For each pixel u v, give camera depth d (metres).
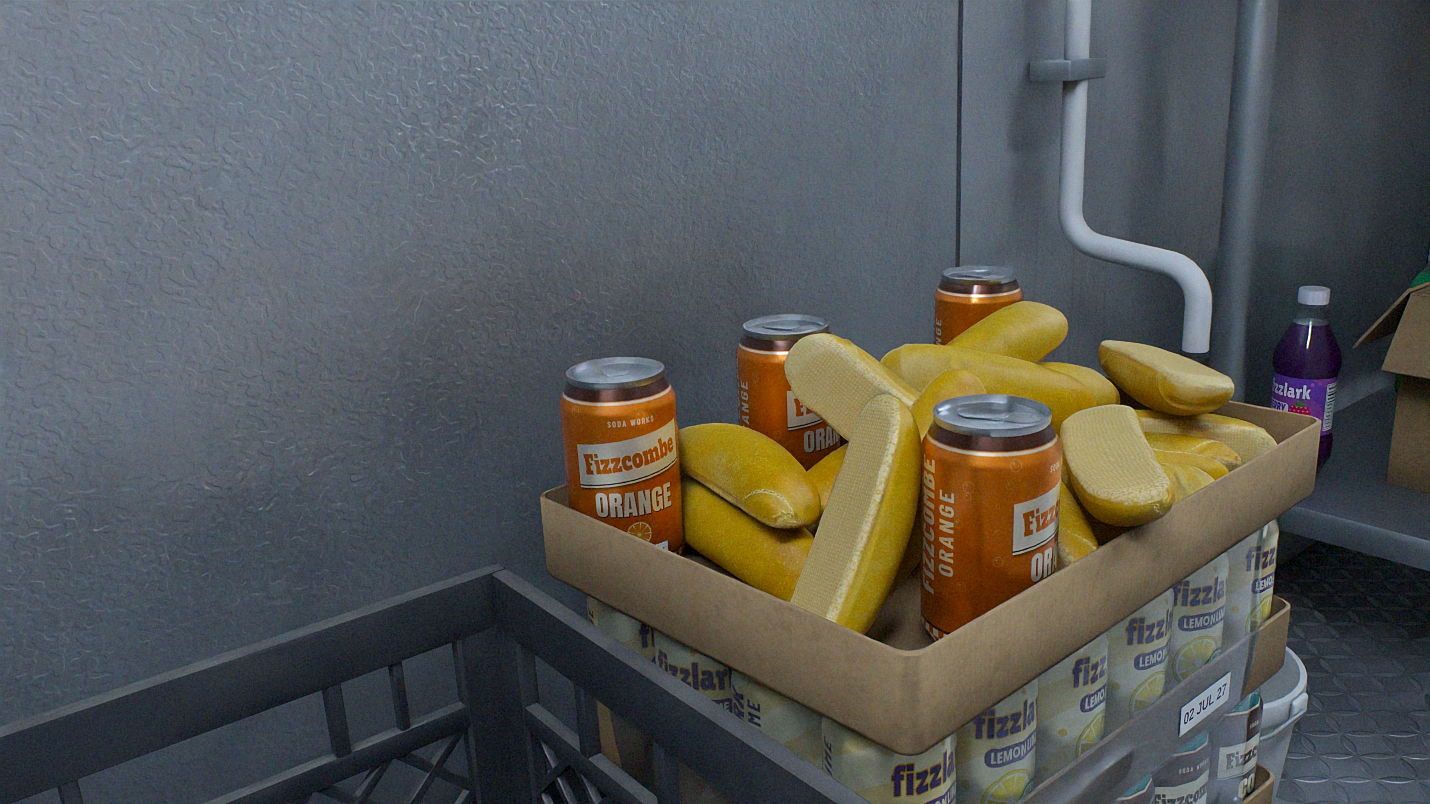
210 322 0.667
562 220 0.805
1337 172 1.581
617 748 0.708
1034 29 1.098
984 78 1.065
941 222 1.066
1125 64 1.206
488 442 0.802
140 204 0.631
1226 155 1.275
